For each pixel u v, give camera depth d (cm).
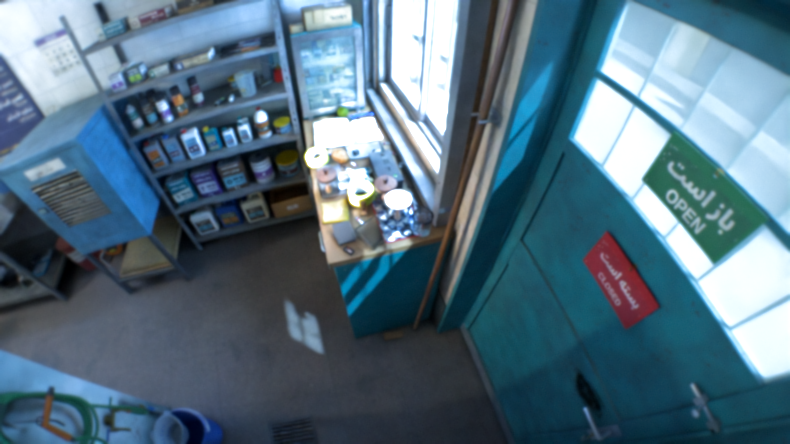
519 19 59.2
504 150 83.5
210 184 199.3
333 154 157.0
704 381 43.5
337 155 156.3
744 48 26.7
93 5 105.8
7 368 59.4
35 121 130.8
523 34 60.1
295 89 204.1
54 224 130.0
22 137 132.3
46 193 126.2
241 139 189.6
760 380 31.5
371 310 168.1
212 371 174.5
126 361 169.2
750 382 32.8
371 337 197.4
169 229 220.2
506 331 139.8
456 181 113.4
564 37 57.7
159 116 156.2
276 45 142.8
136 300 202.1
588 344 83.5
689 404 46.7
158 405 142.4
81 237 146.1
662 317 55.2
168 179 184.1
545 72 64.9
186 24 140.0
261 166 204.3
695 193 41.4
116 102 139.1
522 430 135.0
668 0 35.2
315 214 251.4
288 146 240.1
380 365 185.4
